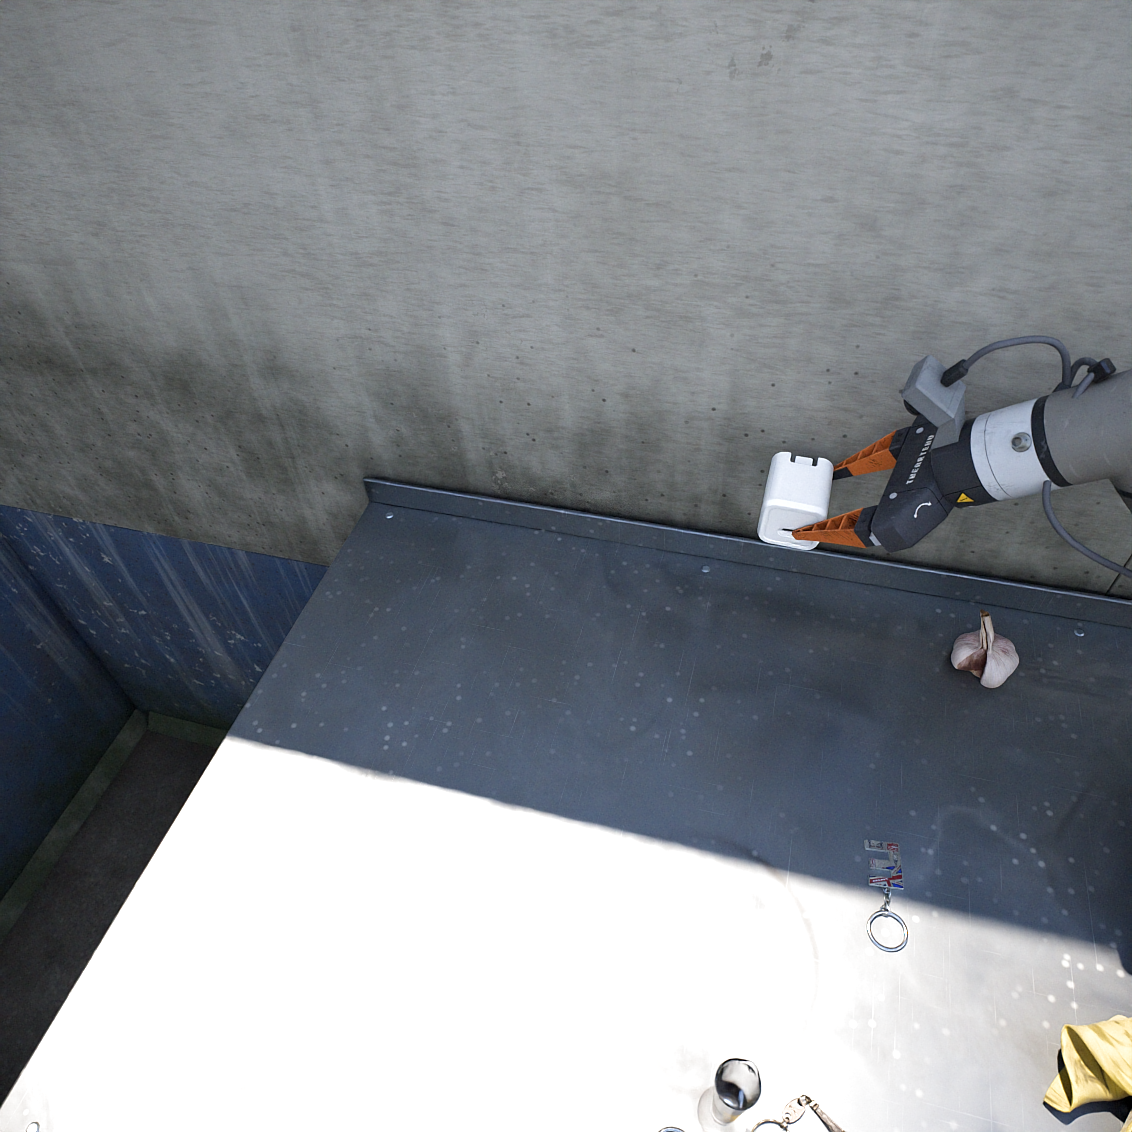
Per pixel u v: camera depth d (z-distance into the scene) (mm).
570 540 929
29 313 932
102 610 1424
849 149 583
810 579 875
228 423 978
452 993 621
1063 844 673
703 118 595
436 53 611
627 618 852
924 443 630
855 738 748
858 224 619
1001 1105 556
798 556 863
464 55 607
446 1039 601
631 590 876
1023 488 557
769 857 679
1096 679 776
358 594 891
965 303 640
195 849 707
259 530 1121
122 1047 606
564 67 595
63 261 861
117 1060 600
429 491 945
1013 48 514
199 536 1172
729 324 709
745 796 716
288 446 979
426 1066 589
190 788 1610
